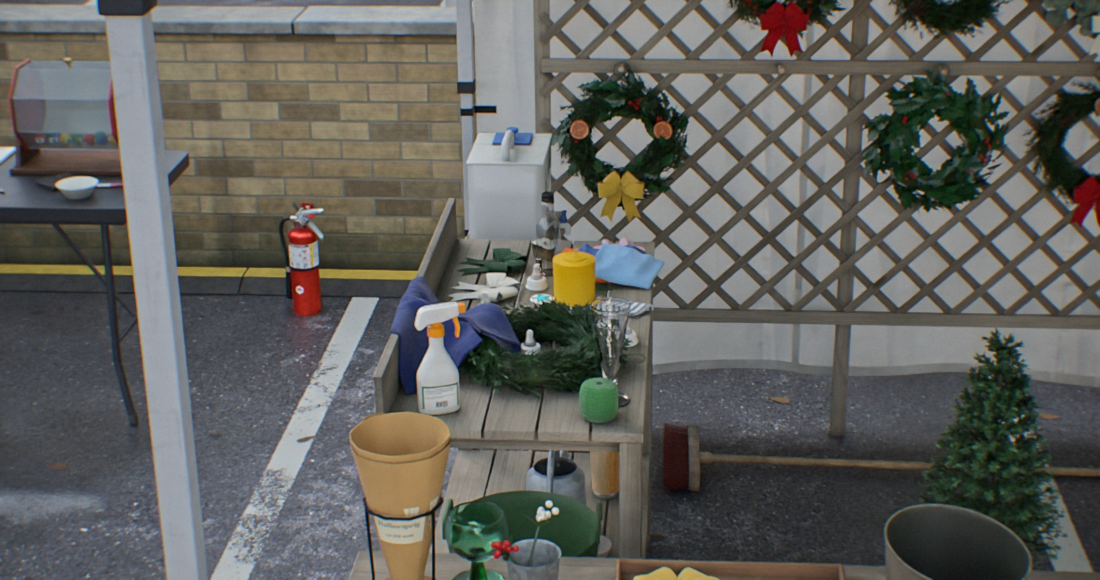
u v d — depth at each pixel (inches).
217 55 247.12
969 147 186.63
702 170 193.04
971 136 185.60
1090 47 189.29
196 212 256.55
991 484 108.72
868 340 204.47
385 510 111.47
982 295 195.98
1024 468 105.10
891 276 195.72
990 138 188.77
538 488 154.53
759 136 196.72
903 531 104.07
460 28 192.47
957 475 107.87
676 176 193.29
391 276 251.84
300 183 253.49
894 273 195.56
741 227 201.18
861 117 189.29
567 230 178.86
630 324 148.14
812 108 194.43
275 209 255.36
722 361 207.77
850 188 192.71
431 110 247.66
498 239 174.34
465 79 194.65
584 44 193.81
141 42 75.88
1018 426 105.09
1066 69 185.11
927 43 185.38
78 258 260.93
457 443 131.63
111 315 206.27
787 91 188.86
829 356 205.34
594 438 128.43
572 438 128.58
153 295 80.46
